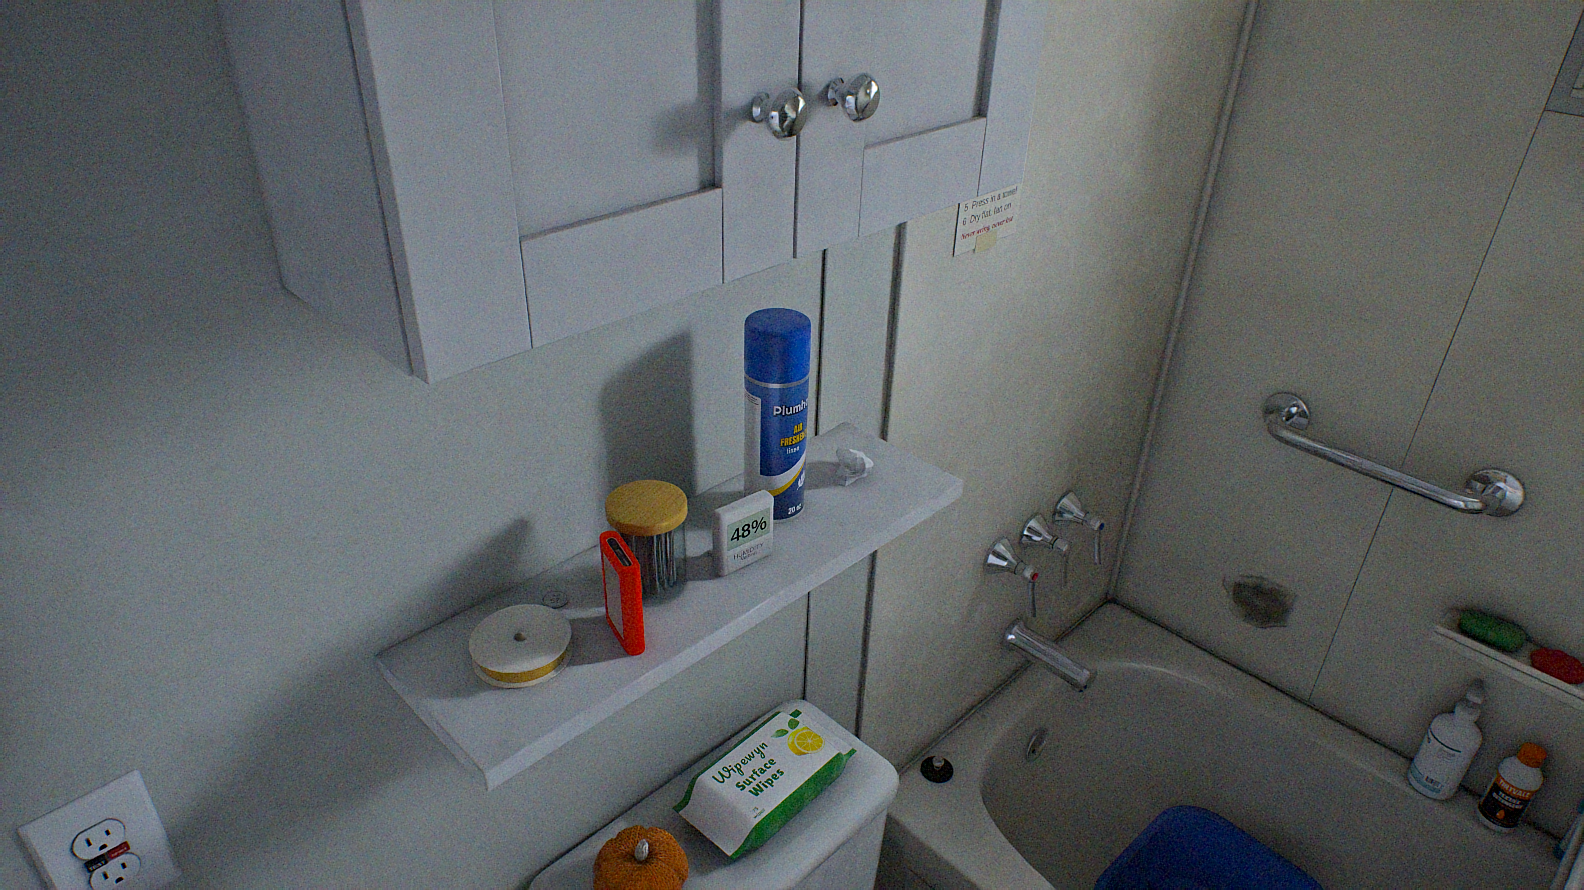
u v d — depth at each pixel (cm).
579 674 88.3
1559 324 143.9
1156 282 173.1
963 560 162.6
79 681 72.7
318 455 78.8
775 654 136.1
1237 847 188.9
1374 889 185.4
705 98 67.1
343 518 82.5
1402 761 181.9
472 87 54.8
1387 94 148.9
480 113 55.7
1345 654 184.3
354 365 78.0
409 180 54.3
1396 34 145.5
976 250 130.0
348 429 79.7
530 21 56.5
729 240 72.5
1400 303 157.5
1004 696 192.6
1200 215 173.8
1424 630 172.7
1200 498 194.1
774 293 108.3
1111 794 209.2
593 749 116.7
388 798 97.6
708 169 69.6
